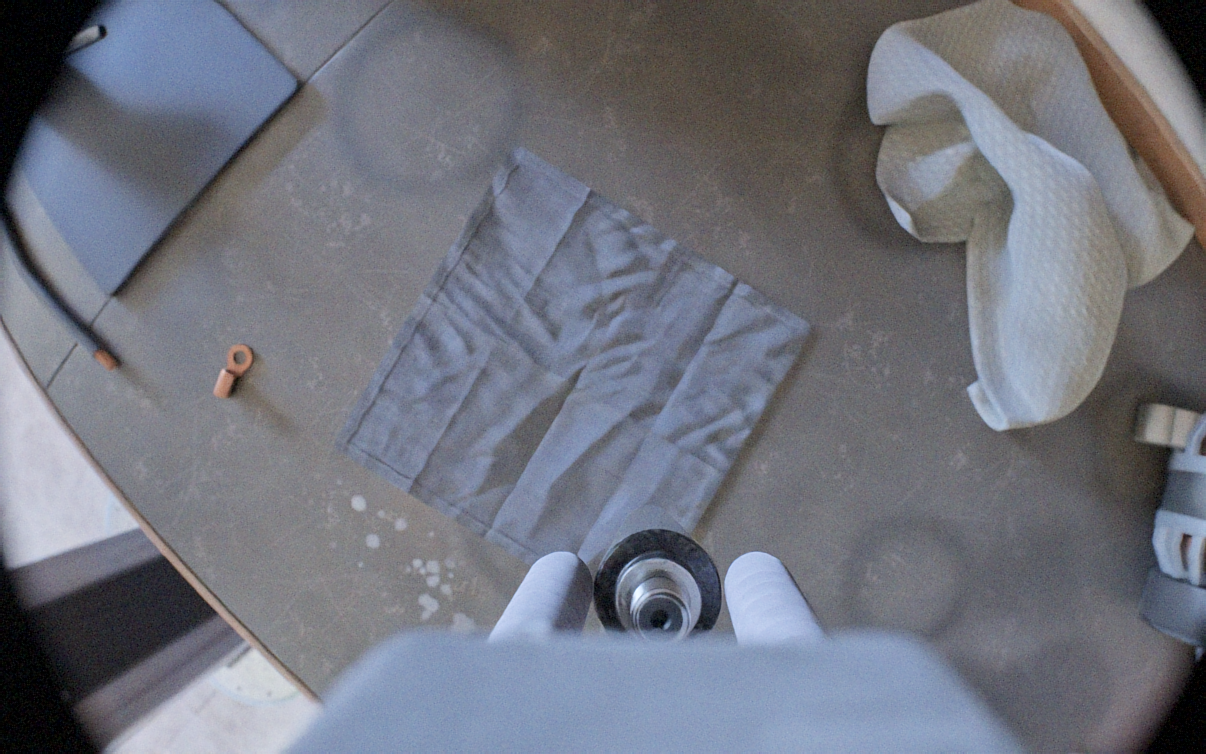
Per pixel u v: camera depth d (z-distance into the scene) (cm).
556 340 29.9
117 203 28.4
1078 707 31.5
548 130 30.0
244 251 29.2
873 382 30.8
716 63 30.4
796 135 30.6
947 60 30.8
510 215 29.8
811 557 30.6
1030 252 25.6
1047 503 31.3
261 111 28.8
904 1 30.9
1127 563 31.6
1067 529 31.3
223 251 29.2
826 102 30.7
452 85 29.7
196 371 29.1
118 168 28.4
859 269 30.7
